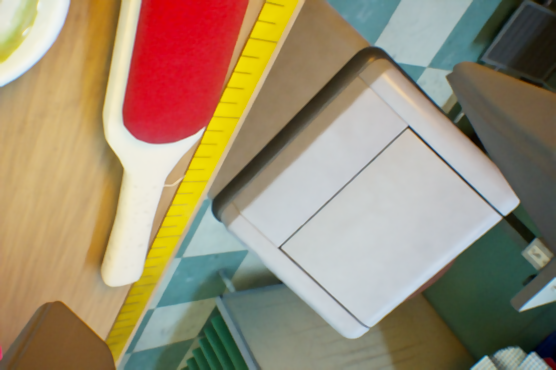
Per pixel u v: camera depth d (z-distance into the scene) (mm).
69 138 276
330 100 808
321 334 2219
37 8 206
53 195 297
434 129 786
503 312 2397
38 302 354
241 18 245
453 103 2229
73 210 312
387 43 1781
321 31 857
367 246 837
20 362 68
